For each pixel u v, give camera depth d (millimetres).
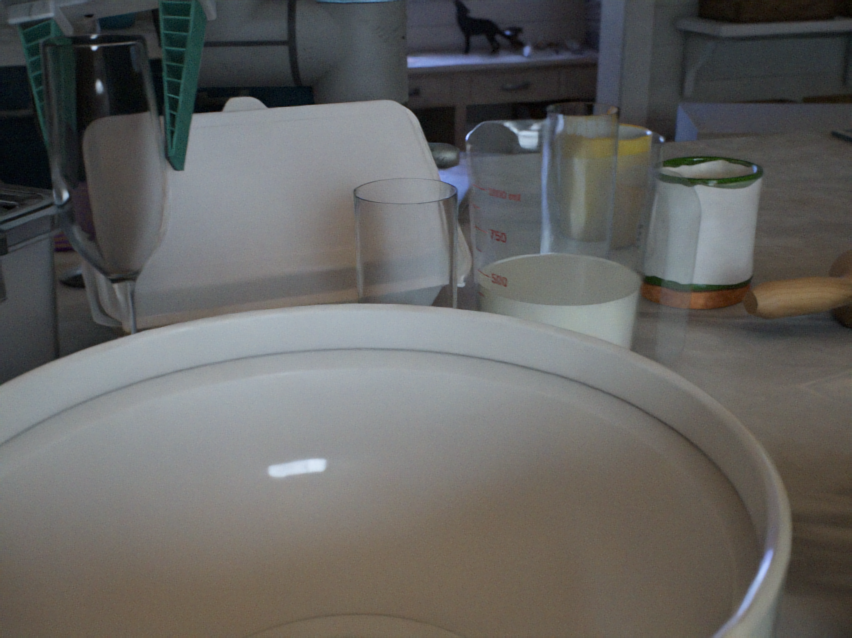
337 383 431
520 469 416
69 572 375
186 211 649
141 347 401
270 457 432
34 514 365
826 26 3223
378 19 939
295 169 685
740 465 319
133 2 605
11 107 2410
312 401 431
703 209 744
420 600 416
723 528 316
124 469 399
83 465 385
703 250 755
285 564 422
